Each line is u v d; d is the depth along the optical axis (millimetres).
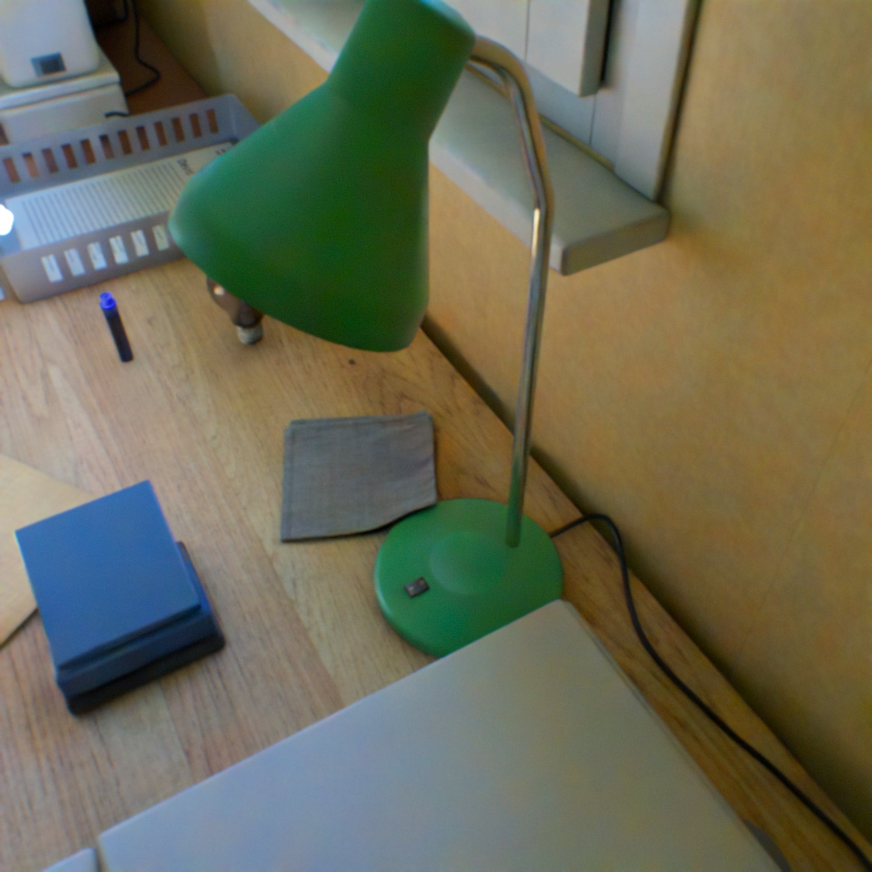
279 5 766
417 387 834
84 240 920
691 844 468
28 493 738
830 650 532
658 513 653
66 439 789
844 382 446
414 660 626
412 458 761
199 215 360
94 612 591
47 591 594
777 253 455
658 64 471
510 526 652
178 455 774
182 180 1104
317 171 353
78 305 934
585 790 489
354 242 358
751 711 595
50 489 741
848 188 402
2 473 755
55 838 540
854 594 496
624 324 603
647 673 616
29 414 814
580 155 564
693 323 536
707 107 462
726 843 468
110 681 601
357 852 467
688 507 614
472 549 666
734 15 424
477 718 521
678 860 462
